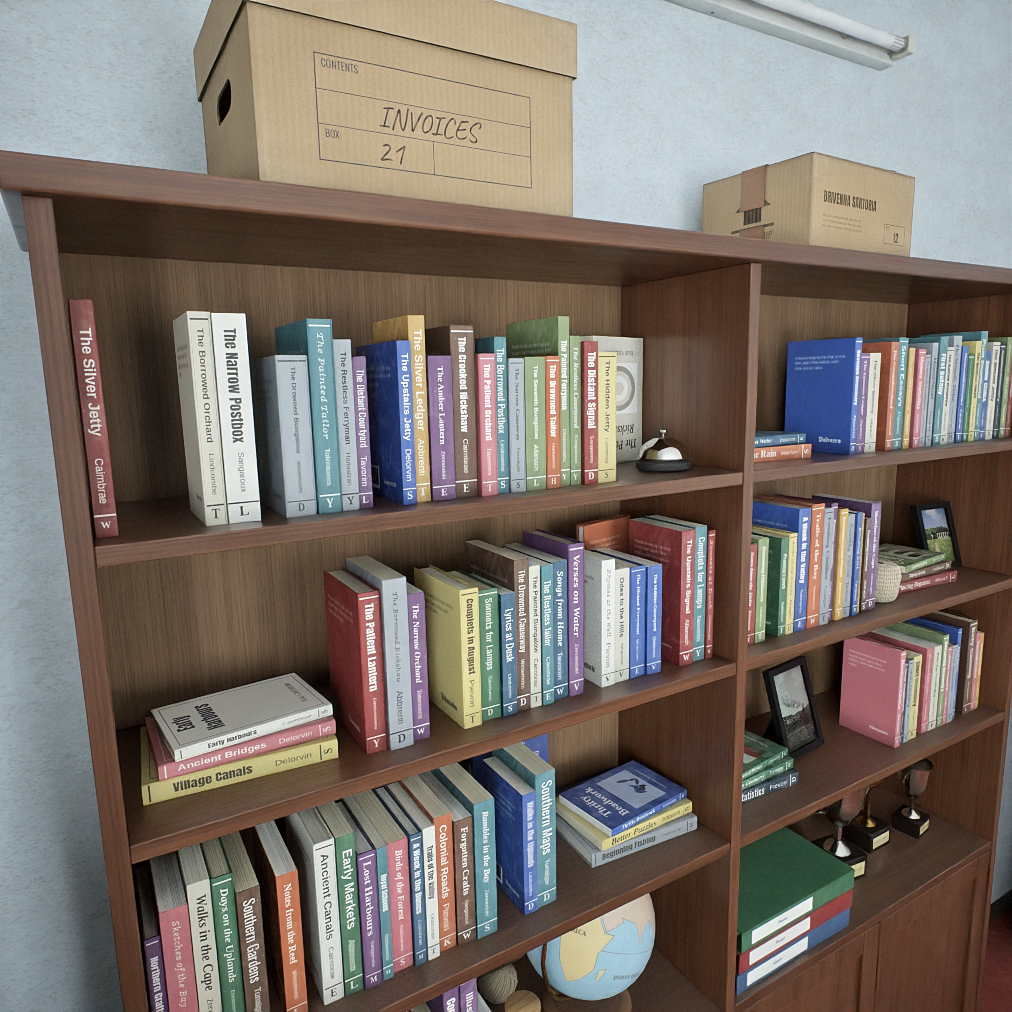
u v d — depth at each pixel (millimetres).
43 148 844
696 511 1173
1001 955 2278
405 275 1071
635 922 1149
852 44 1467
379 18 728
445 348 869
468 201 808
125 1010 725
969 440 1468
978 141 1797
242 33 692
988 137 1816
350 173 738
